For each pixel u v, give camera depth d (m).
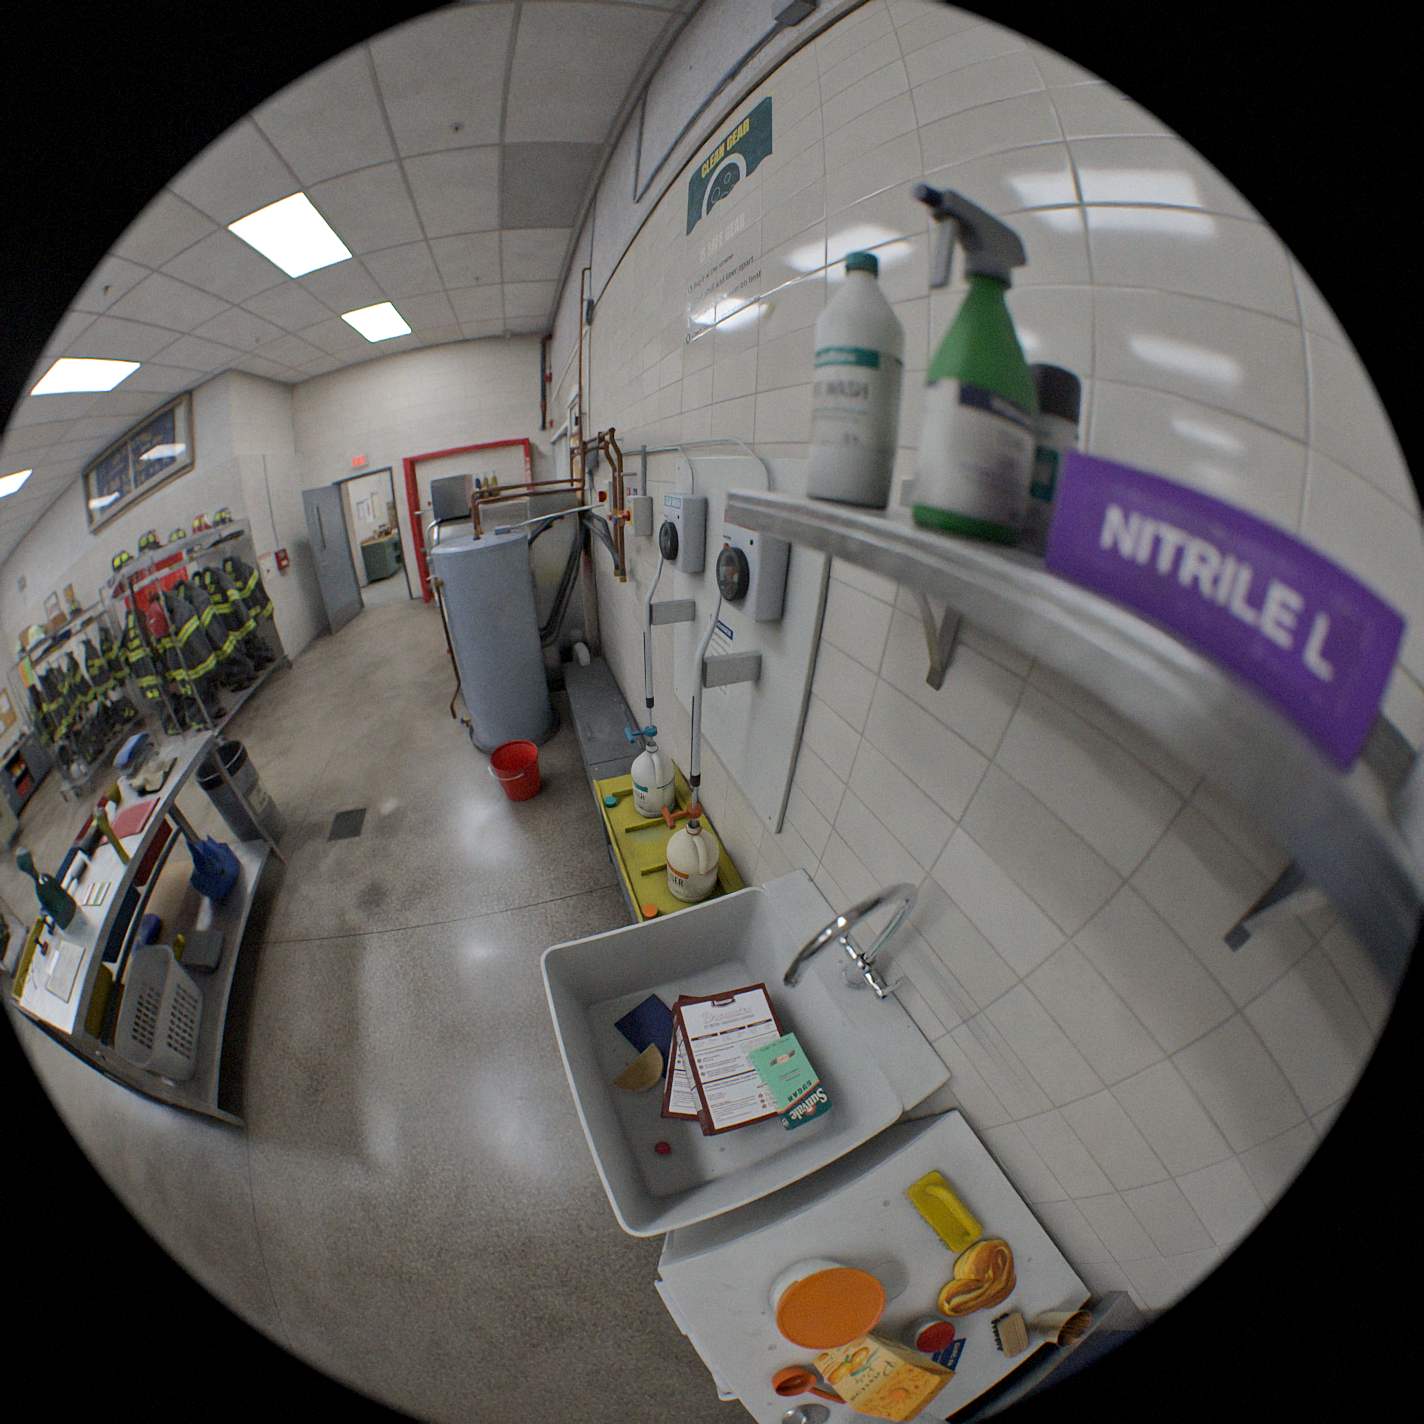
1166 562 0.103
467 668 2.214
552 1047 1.154
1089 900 0.301
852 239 0.329
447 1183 0.631
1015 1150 0.313
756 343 0.630
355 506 5.969
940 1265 0.183
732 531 0.750
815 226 0.365
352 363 3.178
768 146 0.303
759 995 0.745
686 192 0.594
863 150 0.195
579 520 3.195
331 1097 0.729
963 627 0.435
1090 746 0.302
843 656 0.663
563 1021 0.627
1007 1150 0.328
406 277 1.768
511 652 2.244
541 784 2.301
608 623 2.706
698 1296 0.201
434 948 1.406
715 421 0.864
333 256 0.984
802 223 0.381
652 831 1.441
